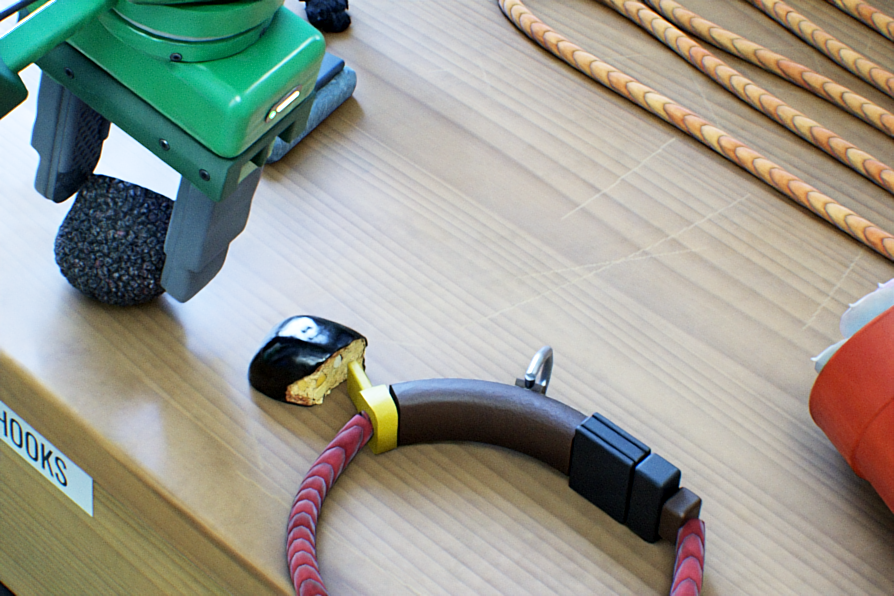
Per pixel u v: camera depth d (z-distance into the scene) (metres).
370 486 0.767
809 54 0.999
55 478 0.844
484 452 0.786
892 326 0.733
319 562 0.738
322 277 0.846
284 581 0.730
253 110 0.690
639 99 0.948
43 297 0.819
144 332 0.811
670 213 0.900
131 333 0.810
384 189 0.890
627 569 0.751
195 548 0.757
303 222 0.869
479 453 0.785
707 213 0.903
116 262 0.788
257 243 0.856
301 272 0.846
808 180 0.928
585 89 0.957
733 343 0.845
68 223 0.795
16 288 0.821
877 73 0.980
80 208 0.791
